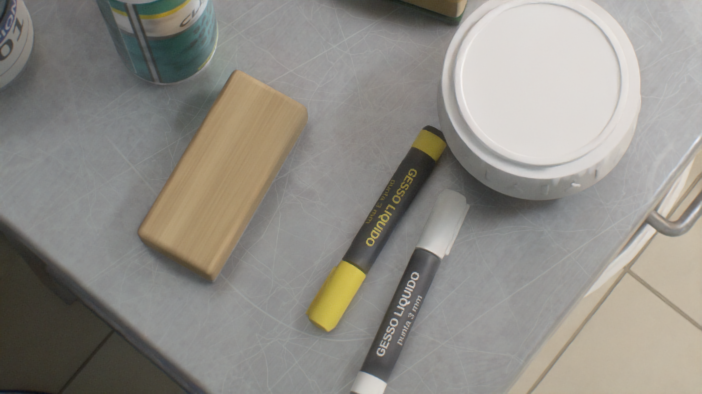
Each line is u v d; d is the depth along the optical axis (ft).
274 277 3.909
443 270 3.908
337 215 3.941
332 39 4.042
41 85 4.024
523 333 3.872
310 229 3.935
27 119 4.005
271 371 3.859
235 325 3.884
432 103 4.001
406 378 3.851
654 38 4.032
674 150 3.967
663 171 3.956
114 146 3.987
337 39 4.041
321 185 3.959
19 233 3.945
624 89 3.731
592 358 6.756
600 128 3.718
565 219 3.932
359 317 3.885
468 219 3.935
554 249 3.916
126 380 6.760
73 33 4.053
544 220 3.932
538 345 3.868
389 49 4.034
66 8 4.068
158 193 3.959
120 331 6.143
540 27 3.774
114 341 6.797
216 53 4.037
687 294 6.811
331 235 3.931
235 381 3.855
